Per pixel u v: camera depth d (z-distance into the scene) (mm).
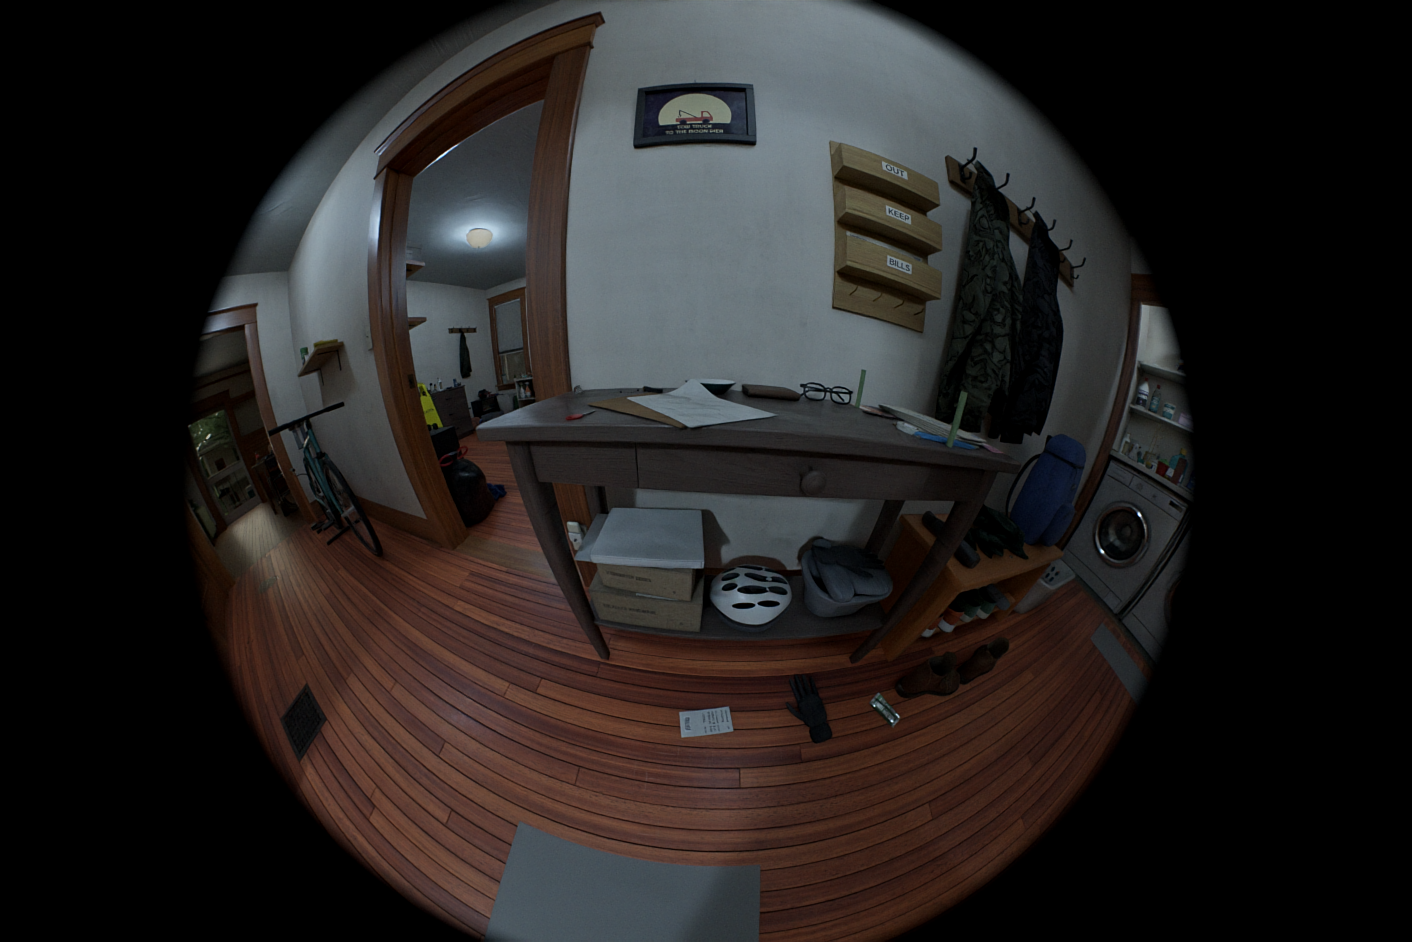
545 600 872
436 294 2119
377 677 339
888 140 192
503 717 437
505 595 856
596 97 199
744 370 562
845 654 668
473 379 3332
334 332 463
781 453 316
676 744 460
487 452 2387
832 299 457
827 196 331
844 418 353
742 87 175
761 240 414
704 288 481
